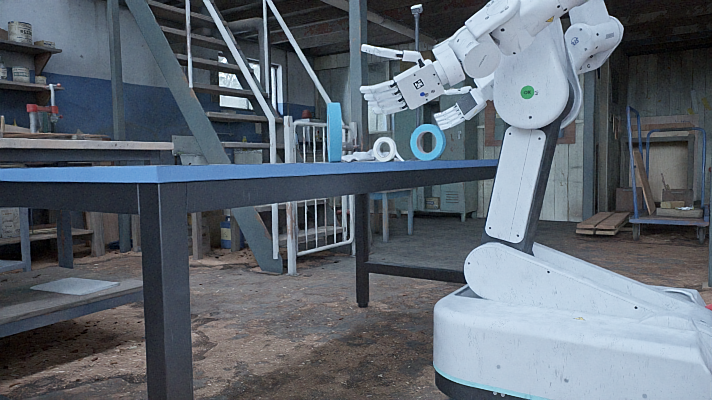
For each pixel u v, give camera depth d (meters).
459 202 6.077
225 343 2.106
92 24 4.848
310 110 7.559
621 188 6.884
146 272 0.769
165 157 5.530
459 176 1.655
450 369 1.154
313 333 2.207
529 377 1.054
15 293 2.000
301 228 4.866
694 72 7.566
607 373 0.978
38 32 4.461
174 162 5.626
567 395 1.018
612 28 1.379
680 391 0.918
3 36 4.073
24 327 1.727
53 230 3.960
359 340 2.110
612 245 4.269
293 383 1.713
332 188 1.088
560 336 1.021
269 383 1.716
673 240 4.462
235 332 2.240
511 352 1.071
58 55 4.600
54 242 4.471
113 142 1.927
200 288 3.047
